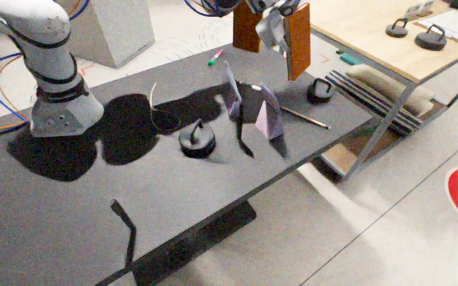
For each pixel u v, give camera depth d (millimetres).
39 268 528
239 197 639
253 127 803
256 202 1451
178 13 3199
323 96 875
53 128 781
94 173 686
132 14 2263
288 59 801
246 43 1102
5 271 525
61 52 634
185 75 993
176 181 669
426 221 1380
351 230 1345
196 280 1185
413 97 1688
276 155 729
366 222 1375
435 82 2237
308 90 903
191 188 655
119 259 540
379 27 1108
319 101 891
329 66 2399
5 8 521
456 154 1693
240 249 1278
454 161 1654
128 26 2270
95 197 638
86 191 649
